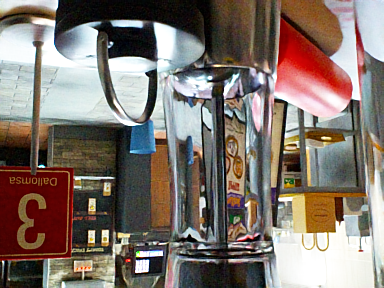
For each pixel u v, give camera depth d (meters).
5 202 0.377
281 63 0.361
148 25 0.135
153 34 0.141
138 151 4.404
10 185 0.380
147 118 0.159
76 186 4.312
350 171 3.506
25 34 0.394
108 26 0.135
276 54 0.214
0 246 0.371
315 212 3.095
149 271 5.185
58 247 0.384
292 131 3.216
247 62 0.198
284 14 0.386
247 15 0.199
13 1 0.357
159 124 4.500
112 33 0.139
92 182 4.524
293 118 4.319
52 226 0.385
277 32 0.214
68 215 0.390
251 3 0.201
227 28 0.197
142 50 0.147
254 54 0.200
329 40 0.443
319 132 3.262
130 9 0.131
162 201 5.087
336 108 0.475
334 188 3.158
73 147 4.499
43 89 3.278
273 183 3.050
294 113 4.125
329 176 3.720
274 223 3.068
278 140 3.038
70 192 0.394
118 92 3.384
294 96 0.419
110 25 0.135
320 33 0.426
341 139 3.314
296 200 3.162
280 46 0.360
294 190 3.162
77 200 4.420
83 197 4.446
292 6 0.371
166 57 0.161
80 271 4.347
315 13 0.384
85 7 0.134
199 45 0.151
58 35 0.141
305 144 3.118
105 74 0.136
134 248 5.087
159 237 5.014
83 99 3.553
